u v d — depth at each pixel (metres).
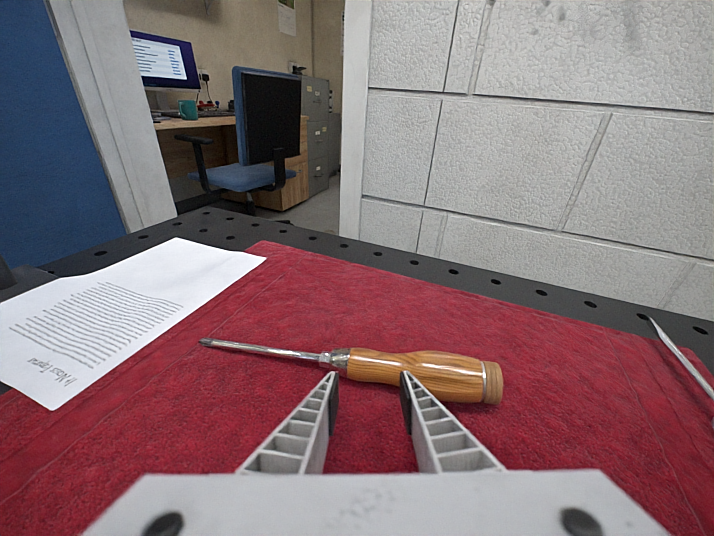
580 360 0.235
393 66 0.549
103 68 0.933
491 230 0.617
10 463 0.145
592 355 0.241
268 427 0.172
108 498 0.136
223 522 0.051
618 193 0.506
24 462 0.146
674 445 0.177
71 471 0.144
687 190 0.469
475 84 0.516
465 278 0.344
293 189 2.424
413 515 0.052
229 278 0.303
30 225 0.841
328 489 0.058
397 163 0.627
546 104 0.492
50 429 0.161
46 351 0.211
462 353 0.234
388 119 0.594
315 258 0.354
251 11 2.400
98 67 0.913
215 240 0.387
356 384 0.202
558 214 0.555
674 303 0.548
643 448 0.174
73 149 0.891
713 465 0.167
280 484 0.060
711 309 0.529
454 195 0.612
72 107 0.864
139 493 0.057
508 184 0.565
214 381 0.196
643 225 0.513
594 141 0.489
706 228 0.481
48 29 0.776
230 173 1.608
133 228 1.141
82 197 0.942
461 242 0.653
